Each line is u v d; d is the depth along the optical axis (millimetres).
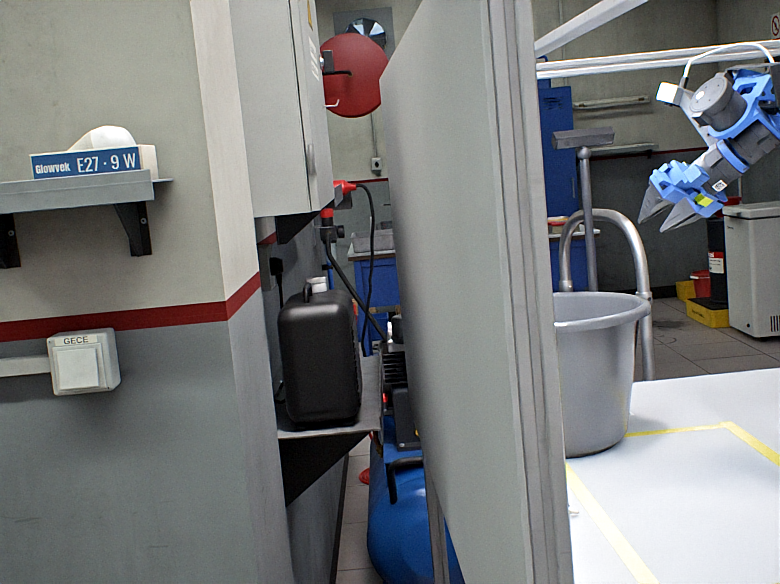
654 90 8364
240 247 1421
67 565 1294
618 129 8403
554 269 5659
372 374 2205
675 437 1774
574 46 8314
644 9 8281
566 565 753
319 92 2089
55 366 1217
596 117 8389
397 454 2913
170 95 1220
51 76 1216
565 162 7933
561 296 1929
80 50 1213
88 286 1249
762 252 6379
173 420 1271
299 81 1729
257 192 1753
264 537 1390
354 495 4262
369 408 1905
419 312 1591
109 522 1288
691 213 1546
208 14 1337
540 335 732
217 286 1250
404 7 8265
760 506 1421
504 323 732
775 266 6391
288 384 1773
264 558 1373
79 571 1296
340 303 1774
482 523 1006
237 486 1283
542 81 8034
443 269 1139
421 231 1392
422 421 1792
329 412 1775
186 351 1260
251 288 1492
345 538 3785
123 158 1136
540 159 715
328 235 3760
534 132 713
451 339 1128
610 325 1626
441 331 1242
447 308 1138
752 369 5797
